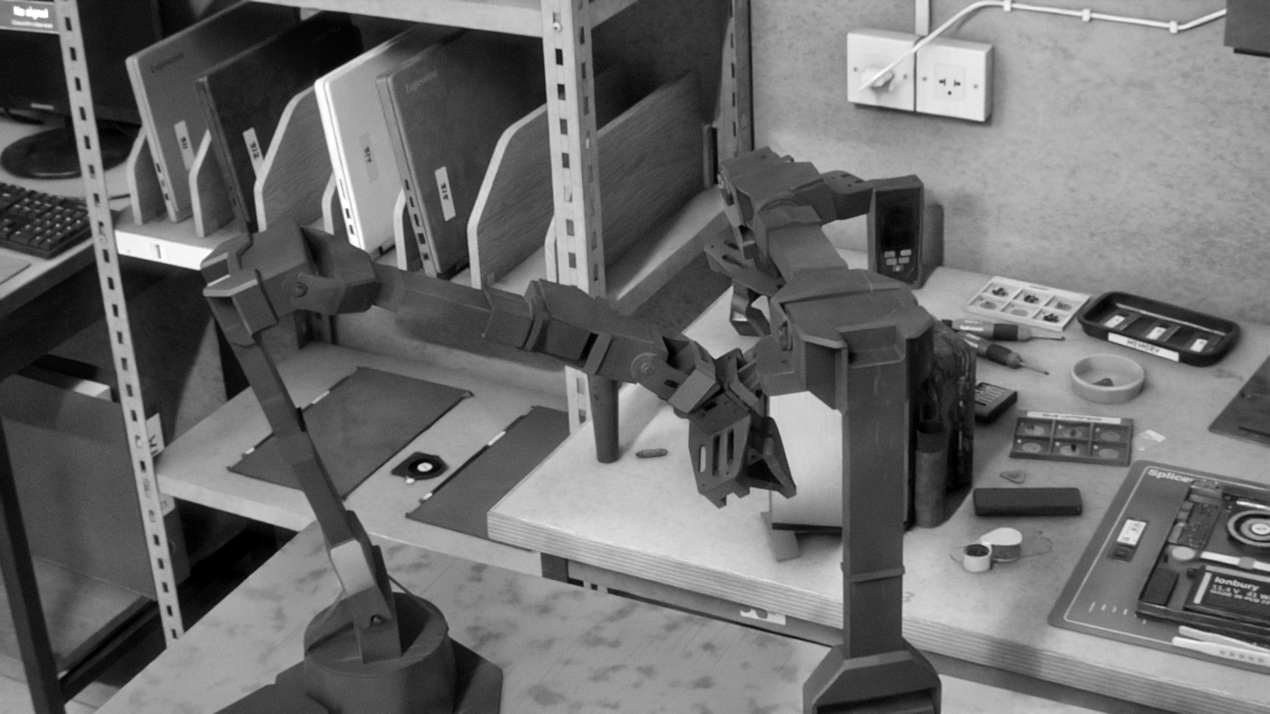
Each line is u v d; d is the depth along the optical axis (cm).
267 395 163.9
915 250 242.2
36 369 292.8
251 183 251.3
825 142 251.8
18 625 275.8
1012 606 186.7
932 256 251.5
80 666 288.5
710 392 173.1
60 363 293.8
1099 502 201.5
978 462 209.3
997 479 206.2
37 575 301.5
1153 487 202.9
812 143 252.7
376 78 228.6
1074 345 230.5
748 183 170.4
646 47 258.1
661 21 255.4
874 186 237.9
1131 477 204.8
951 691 180.7
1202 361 223.6
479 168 242.0
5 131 306.5
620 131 236.1
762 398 202.1
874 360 143.8
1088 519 198.9
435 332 295.1
